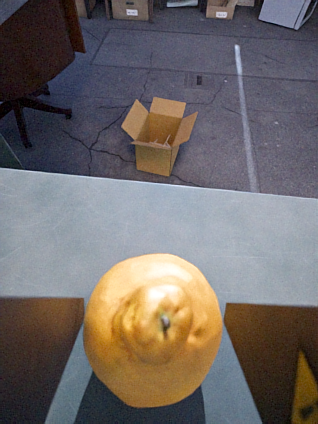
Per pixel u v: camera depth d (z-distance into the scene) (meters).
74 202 0.202
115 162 1.492
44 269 0.171
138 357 0.084
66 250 0.179
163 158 1.322
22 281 0.166
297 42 2.433
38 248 0.179
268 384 0.069
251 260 0.176
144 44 2.361
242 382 0.136
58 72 1.364
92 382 0.135
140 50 2.292
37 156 1.510
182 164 1.491
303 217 0.197
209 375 0.138
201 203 0.204
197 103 1.841
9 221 0.191
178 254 0.178
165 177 1.431
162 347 0.079
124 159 1.507
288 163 1.508
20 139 1.477
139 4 2.556
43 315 0.066
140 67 2.119
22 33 1.088
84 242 0.182
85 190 0.209
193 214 0.198
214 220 0.195
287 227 0.192
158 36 2.462
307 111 1.806
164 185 0.214
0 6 0.358
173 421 0.127
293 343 0.059
